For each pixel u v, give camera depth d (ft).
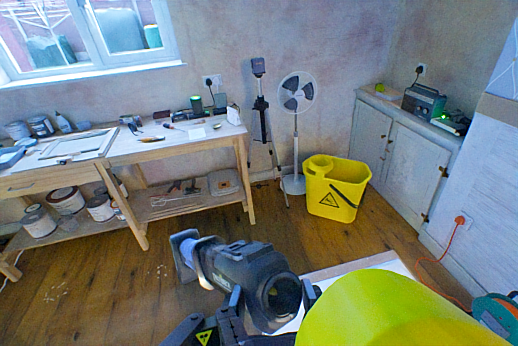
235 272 0.674
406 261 5.706
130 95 6.251
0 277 6.170
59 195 6.404
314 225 6.781
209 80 6.394
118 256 6.424
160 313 5.162
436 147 5.202
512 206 4.004
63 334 4.967
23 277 6.121
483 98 4.073
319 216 7.035
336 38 6.731
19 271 6.126
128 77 6.028
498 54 4.633
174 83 6.350
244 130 5.406
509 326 3.863
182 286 5.615
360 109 7.634
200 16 5.722
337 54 6.973
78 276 6.028
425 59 6.171
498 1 4.471
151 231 7.046
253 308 0.613
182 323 0.502
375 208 7.126
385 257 3.093
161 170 7.570
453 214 5.110
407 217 6.597
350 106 7.981
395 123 6.247
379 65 7.462
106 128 5.991
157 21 5.990
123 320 5.103
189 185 7.343
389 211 6.993
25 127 5.776
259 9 5.932
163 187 7.358
